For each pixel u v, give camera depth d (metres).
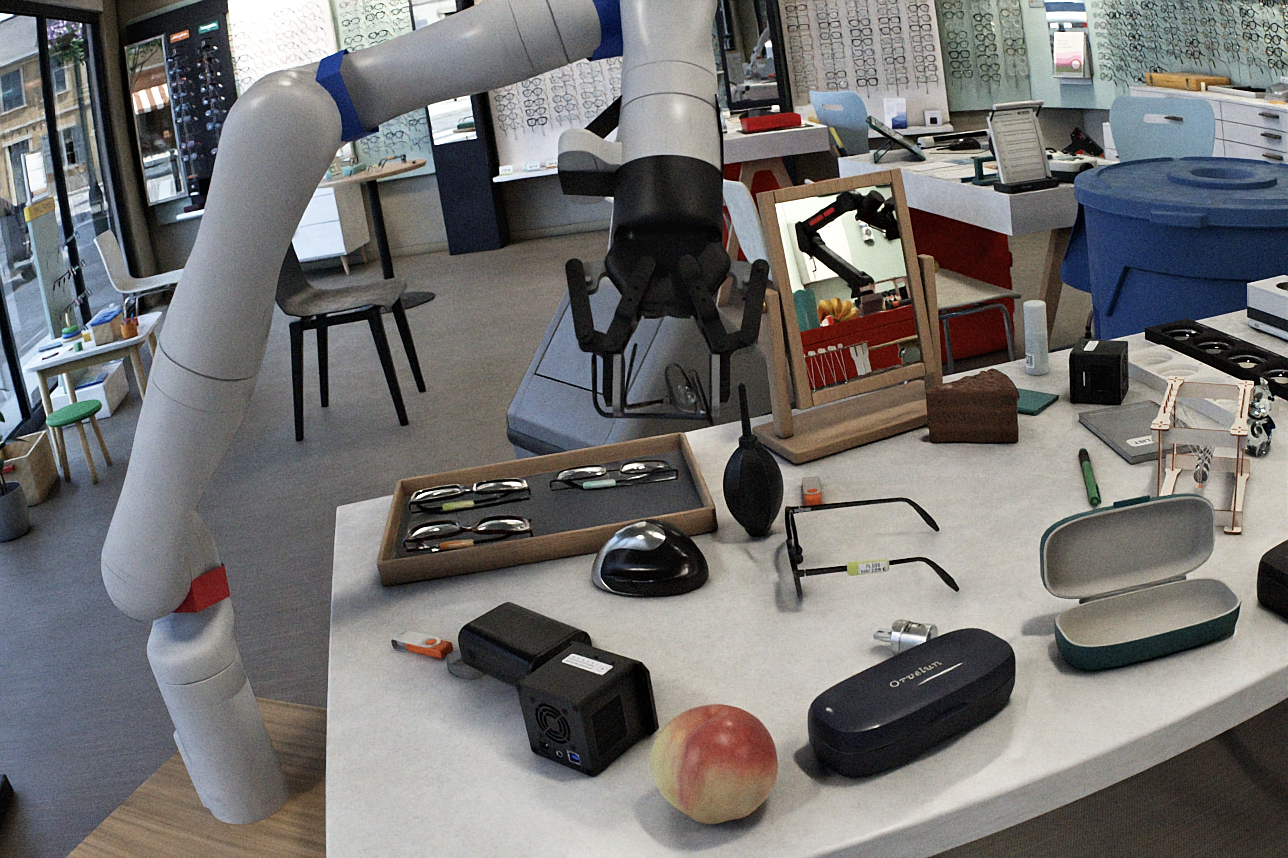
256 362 0.883
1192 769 1.677
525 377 1.938
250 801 1.029
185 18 7.295
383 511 1.327
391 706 0.913
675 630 0.974
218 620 1.008
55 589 3.093
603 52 0.829
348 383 4.803
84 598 3.008
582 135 0.748
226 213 0.798
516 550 1.131
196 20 7.292
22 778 2.094
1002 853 1.612
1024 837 1.635
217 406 0.871
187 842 1.004
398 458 3.792
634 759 0.803
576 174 0.779
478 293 6.157
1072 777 0.710
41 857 1.814
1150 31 5.733
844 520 1.130
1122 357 1.294
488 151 7.280
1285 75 4.654
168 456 0.880
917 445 1.284
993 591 0.948
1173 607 0.851
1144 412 1.242
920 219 3.732
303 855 0.981
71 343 4.413
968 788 0.706
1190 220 1.853
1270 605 0.814
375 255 7.804
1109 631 0.845
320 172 0.804
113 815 1.049
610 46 0.825
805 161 7.194
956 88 6.839
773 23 6.669
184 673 0.973
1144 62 5.859
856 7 6.699
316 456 3.938
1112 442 1.183
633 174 0.756
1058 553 0.862
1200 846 1.488
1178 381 1.065
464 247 7.442
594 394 0.795
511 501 1.276
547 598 1.064
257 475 3.835
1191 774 1.665
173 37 7.322
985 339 3.924
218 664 0.992
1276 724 1.714
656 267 0.760
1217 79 5.115
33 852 1.828
